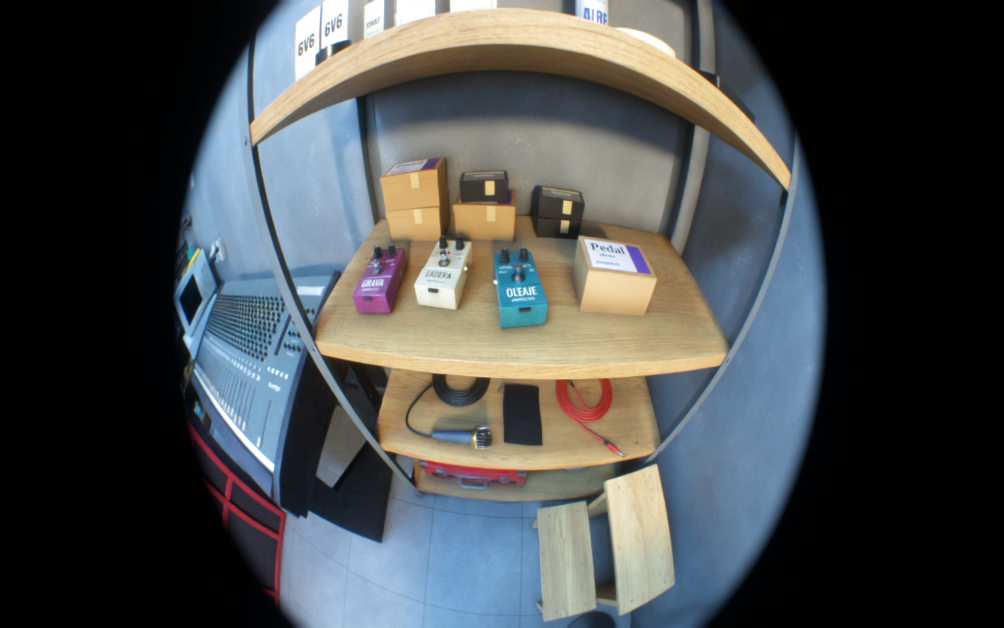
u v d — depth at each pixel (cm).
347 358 37.1
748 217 32.6
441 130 52.1
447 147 54.6
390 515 84.2
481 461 59.2
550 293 44.1
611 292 38.4
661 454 68.6
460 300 42.8
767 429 22.5
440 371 36.6
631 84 23.9
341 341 36.2
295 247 70.0
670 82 13.3
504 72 43.9
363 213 64.2
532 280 39.7
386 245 55.2
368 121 48.9
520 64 29.2
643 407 66.8
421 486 85.5
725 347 34.4
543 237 56.4
